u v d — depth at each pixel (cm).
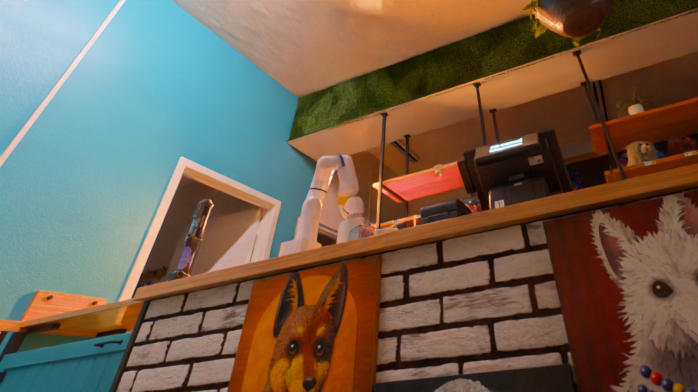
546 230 102.3
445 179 334.0
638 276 88.3
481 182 143.5
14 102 215.7
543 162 136.9
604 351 83.2
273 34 366.6
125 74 275.4
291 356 111.3
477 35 383.6
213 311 134.8
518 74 343.4
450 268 109.4
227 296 135.9
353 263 120.2
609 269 91.4
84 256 224.1
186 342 131.9
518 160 138.9
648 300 85.0
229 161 334.1
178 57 318.4
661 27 308.9
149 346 137.5
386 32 374.6
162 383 126.4
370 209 515.2
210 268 342.3
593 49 324.0
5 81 214.8
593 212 100.0
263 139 377.5
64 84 239.9
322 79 423.0
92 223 232.2
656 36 316.8
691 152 245.9
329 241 654.3
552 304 94.3
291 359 110.7
